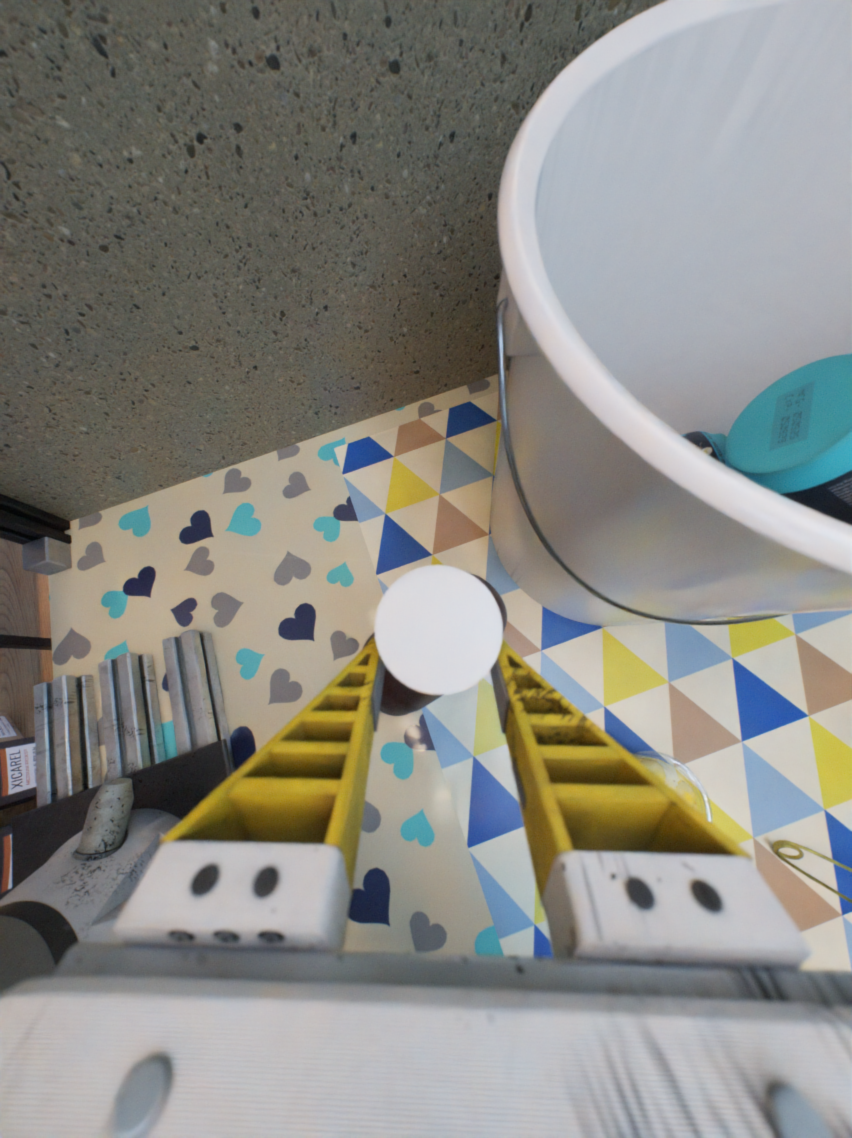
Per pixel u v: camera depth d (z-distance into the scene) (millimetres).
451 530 372
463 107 210
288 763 90
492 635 108
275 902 61
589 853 66
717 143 189
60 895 208
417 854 296
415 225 256
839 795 287
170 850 68
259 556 379
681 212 215
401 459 399
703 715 309
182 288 243
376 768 316
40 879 218
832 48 161
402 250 268
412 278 289
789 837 282
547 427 150
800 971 58
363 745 93
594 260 225
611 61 145
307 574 370
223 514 396
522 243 115
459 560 362
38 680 982
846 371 185
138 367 280
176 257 228
